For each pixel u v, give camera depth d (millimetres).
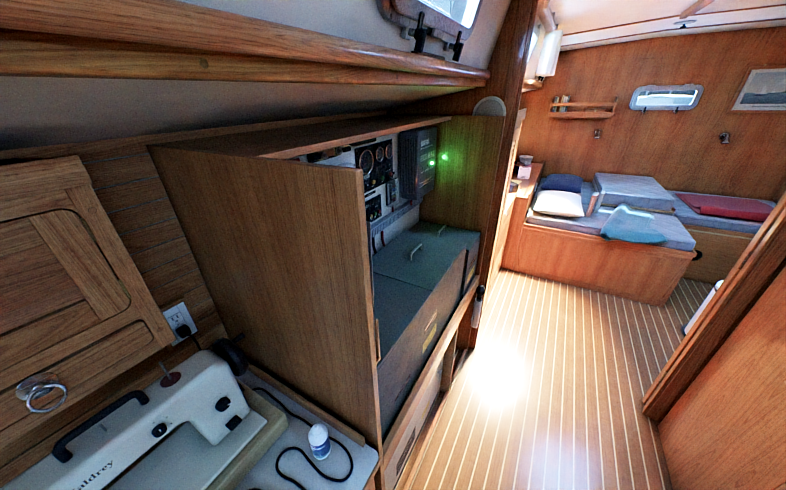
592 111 2949
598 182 2910
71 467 444
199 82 332
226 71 313
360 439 707
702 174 2813
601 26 1923
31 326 422
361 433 747
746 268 1039
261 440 685
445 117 1219
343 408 735
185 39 239
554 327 2058
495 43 1124
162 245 735
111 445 475
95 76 236
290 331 696
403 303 898
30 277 414
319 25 408
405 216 1443
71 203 429
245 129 855
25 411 437
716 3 1489
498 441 1396
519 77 1132
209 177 575
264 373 881
